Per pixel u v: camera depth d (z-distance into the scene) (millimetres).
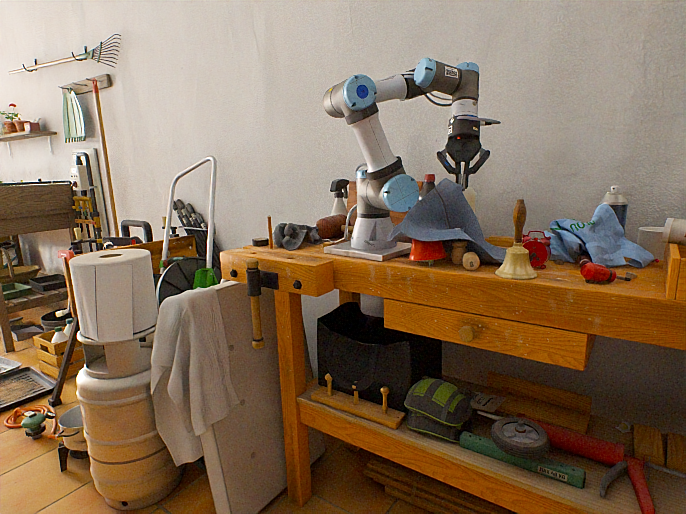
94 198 2714
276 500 1443
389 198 993
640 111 1094
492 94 1291
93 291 1255
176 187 2284
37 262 3592
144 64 2235
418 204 972
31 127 2932
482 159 1009
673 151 1073
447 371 1563
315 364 1943
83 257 1340
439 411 1074
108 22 2343
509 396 1264
